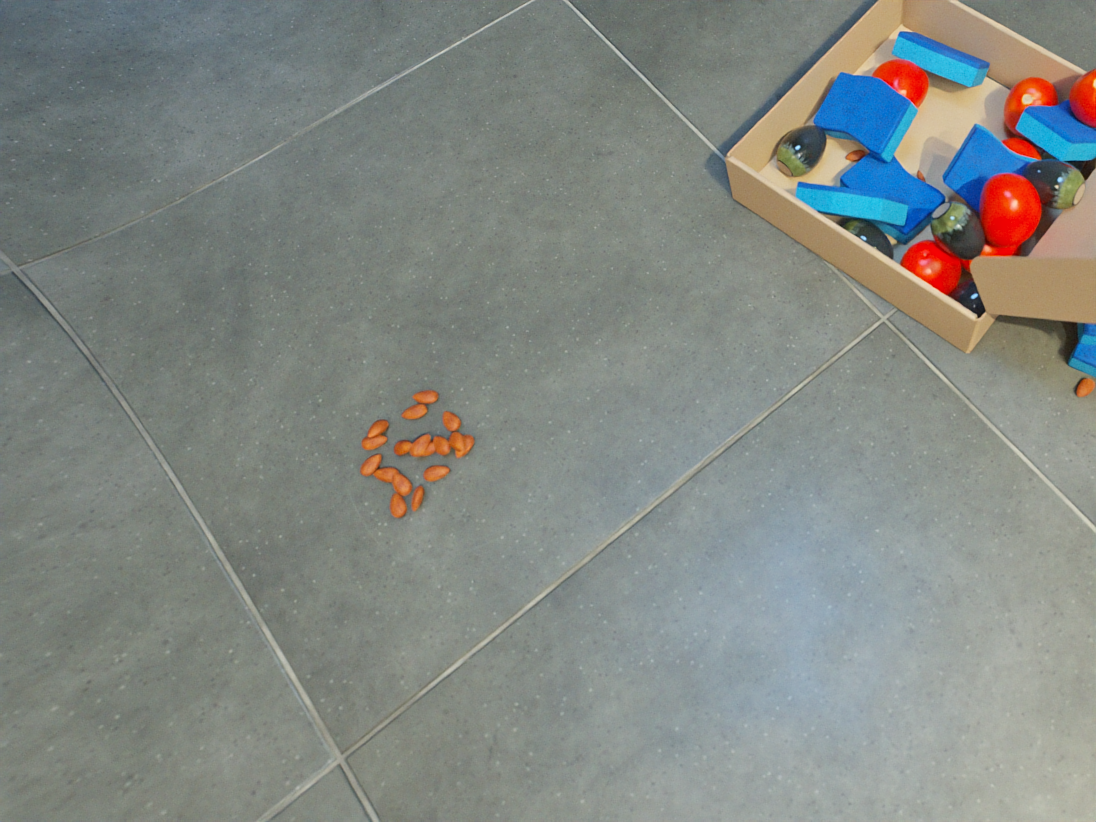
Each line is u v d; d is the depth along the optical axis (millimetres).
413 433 823
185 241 906
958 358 868
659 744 716
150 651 740
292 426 823
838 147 974
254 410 829
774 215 908
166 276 888
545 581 769
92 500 792
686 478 812
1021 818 699
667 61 1022
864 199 840
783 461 819
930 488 811
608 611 759
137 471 803
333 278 891
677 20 1050
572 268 902
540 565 774
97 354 851
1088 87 872
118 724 719
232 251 902
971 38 994
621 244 916
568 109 989
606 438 825
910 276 822
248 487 798
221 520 785
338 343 861
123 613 753
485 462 813
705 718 725
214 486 798
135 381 840
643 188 946
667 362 860
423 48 1023
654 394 845
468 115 982
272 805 693
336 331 866
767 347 869
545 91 999
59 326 863
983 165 870
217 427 821
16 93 976
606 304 885
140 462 807
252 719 718
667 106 995
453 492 800
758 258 913
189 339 859
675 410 838
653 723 723
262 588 761
